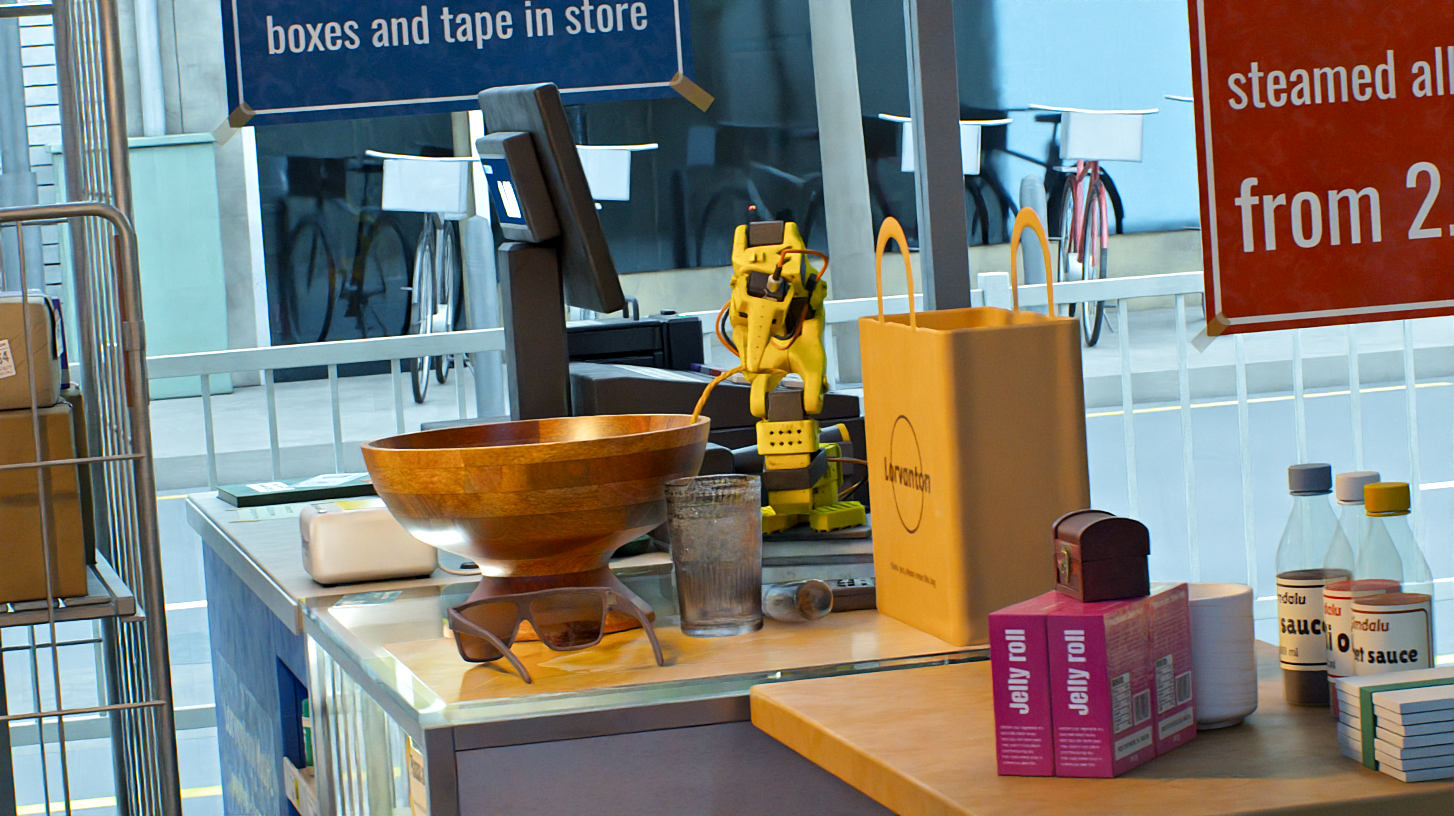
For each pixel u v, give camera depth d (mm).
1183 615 2582
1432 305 5277
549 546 3254
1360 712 2452
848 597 3315
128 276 4040
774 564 3545
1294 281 5229
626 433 3458
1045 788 2456
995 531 3070
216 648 4696
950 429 3056
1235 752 2535
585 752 2960
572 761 2958
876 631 3188
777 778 2996
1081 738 2480
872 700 2847
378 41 4925
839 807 3009
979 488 3065
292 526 4311
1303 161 5220
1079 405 3078
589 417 3478
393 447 3400
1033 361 3068
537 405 3987
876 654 3062
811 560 3535
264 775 4247
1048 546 3081
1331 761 2478
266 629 4091
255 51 4890
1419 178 5260
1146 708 2523
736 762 2988
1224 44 5184
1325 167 5228
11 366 4143
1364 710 2444
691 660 3097
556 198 3900
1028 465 3073
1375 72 5236
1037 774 2498
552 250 3980
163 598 4076
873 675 2965
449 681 3071
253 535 4245
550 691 2985
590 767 2962
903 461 3185
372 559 3736
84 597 4125
